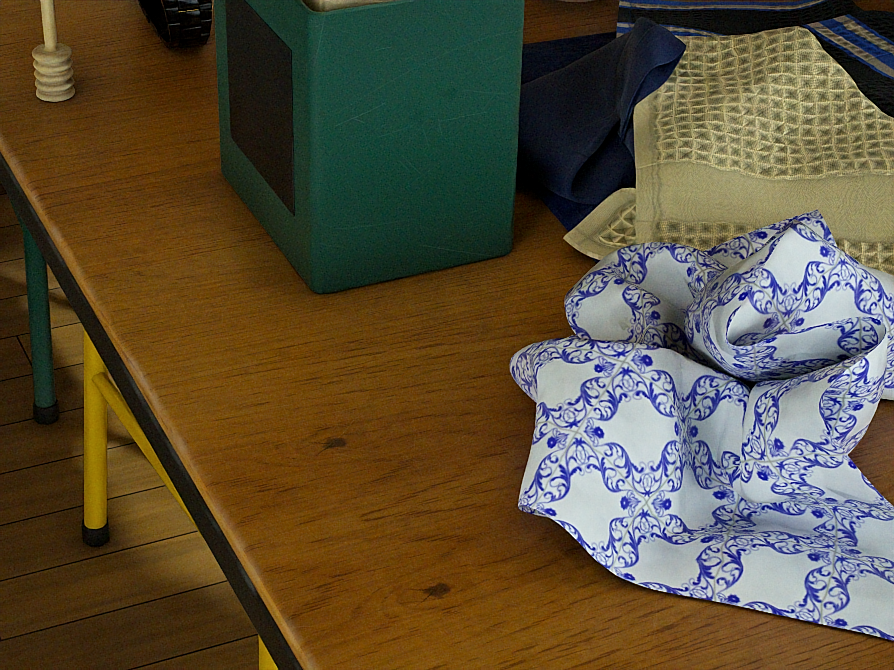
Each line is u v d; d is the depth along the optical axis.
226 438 0.795
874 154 0.938
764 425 0.721
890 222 0.915
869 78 1.028
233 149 0.953
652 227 0.904
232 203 0.959
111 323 0.867
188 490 0.785
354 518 0.753
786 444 0.713
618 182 0.952
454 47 0.851
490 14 0.851
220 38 0.935
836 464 0.709
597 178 0.957
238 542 0.741
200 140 1.014
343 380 0.832
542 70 1.085
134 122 1.030
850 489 0.720
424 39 0.843
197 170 0.987
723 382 0.764
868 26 1.093
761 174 0.934
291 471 0.777
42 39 1.114
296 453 0.788
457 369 0.841
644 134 0.955
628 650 0.694
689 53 1.006
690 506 0.755
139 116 1.036
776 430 0.715
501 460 0.787
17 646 1.806
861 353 0.705
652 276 0.838
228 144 0.959
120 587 1.879
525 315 0.879
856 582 0.716
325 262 0.879
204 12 1.082
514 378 0.803
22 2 1.157
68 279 0.915
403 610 0.709
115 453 2.059
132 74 1.078
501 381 0.834
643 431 0.740
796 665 0.689
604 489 0.727
